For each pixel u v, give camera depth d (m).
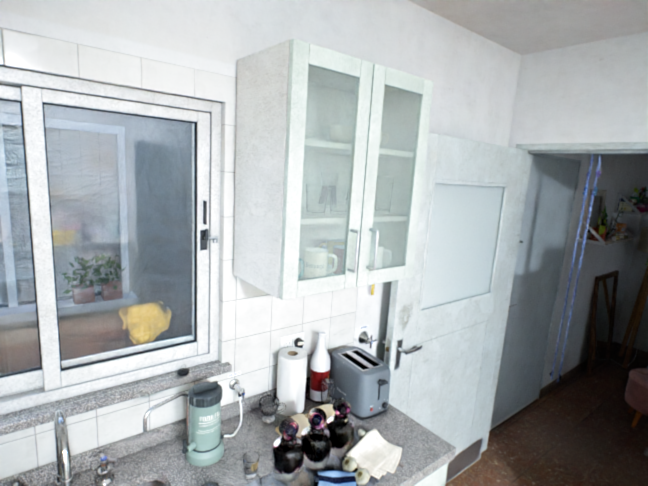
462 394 2.319
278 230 1.119
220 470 1.215
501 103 2.233
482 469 2.551
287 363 1.466
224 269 1.367
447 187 1.885
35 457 1.115
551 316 3.272
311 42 1.412
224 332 1.413
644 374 3.153
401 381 1.917
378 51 1.610
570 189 3.032
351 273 1.284
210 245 1.352
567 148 2.107
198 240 1.328
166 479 1.178
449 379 2.194
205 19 1.178
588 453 2.771
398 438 1.416
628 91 1.889
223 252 1.353
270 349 1.553
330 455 1.307
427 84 1.339
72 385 1.183
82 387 1.184
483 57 2.051
